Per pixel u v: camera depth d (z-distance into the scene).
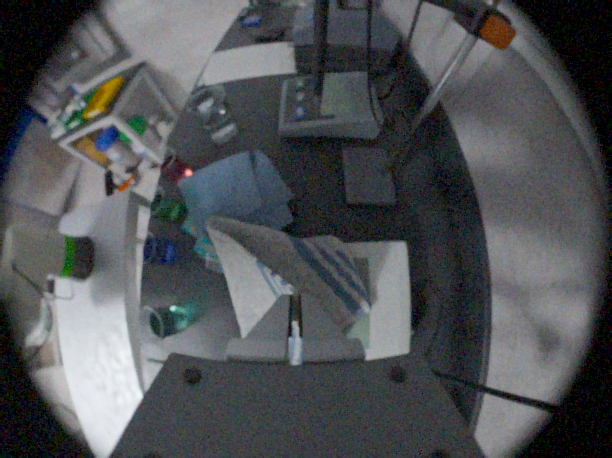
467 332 0.248
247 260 0.194
